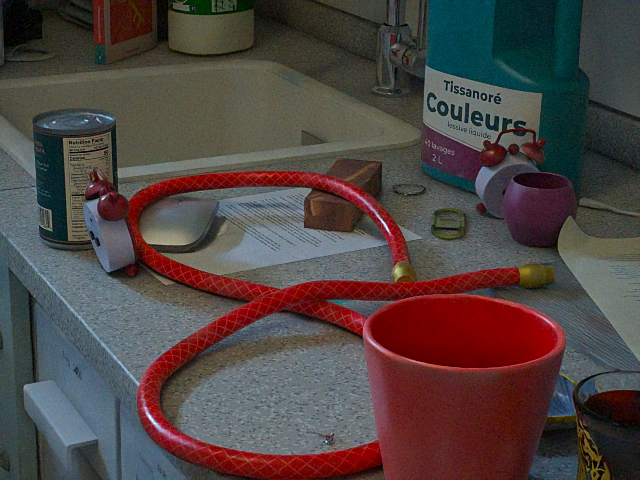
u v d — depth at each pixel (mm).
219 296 1039
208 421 848
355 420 854
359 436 834
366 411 865
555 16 1217
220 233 1170
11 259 1147
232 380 903
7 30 1847
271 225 1193
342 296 997
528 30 1252
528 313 778
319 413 862
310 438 830
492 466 728
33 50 1834
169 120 1728
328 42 1921
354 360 936
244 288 1021
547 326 763
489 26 1228
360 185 1218
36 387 1187
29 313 1246
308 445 822
